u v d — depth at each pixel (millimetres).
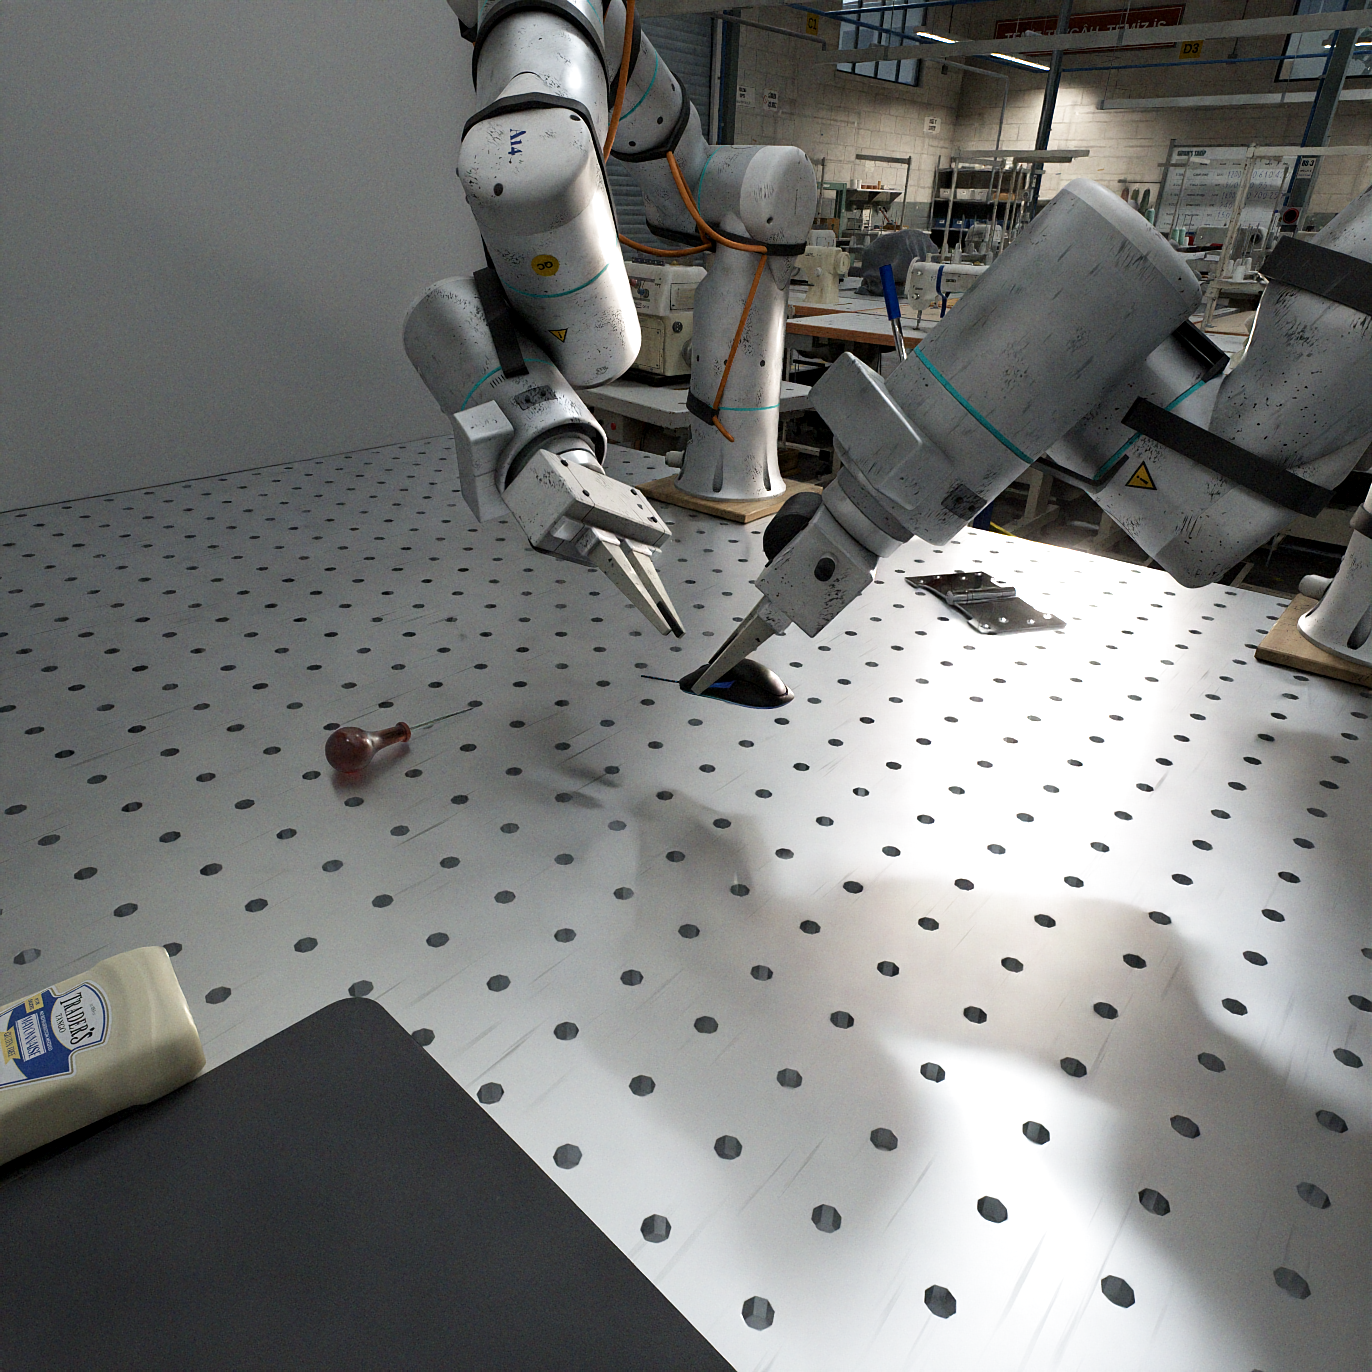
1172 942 577
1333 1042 513
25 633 900
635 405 2309
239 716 776
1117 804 708
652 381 2483
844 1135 449
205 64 1231
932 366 551
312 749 735
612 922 573
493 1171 422
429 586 1043
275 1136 434
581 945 555
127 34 1161
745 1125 452
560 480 698
